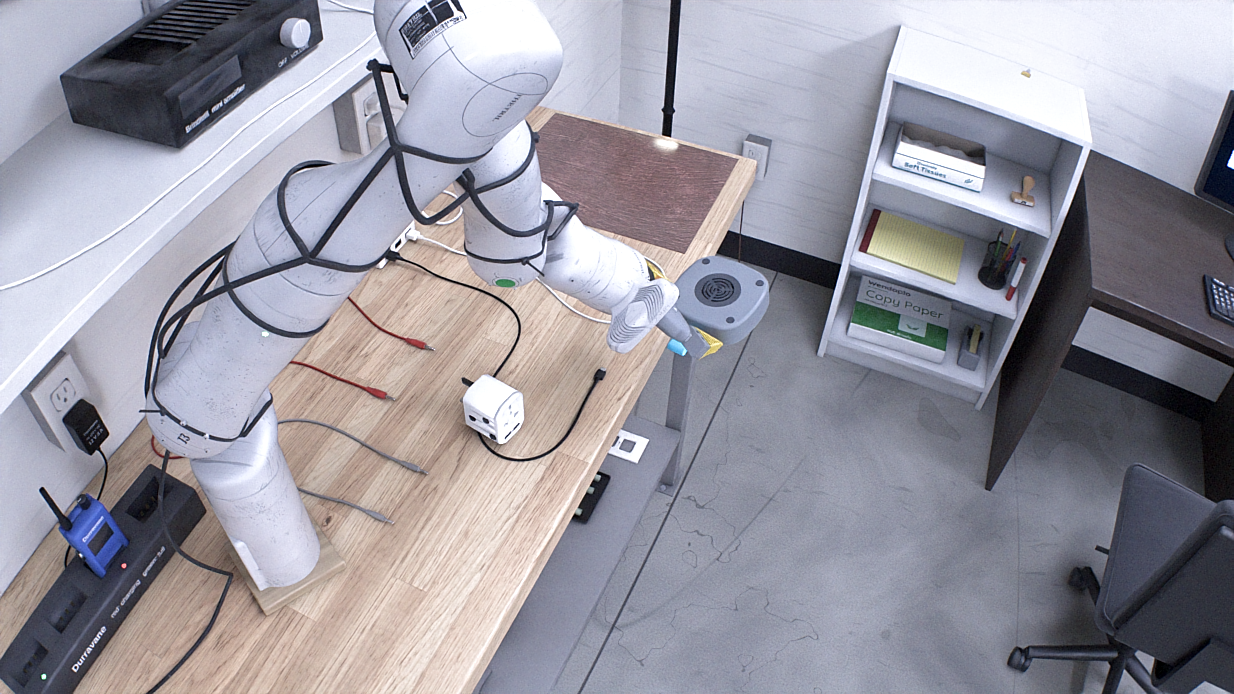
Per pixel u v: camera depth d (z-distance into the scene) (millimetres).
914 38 1894
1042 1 1709
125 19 850
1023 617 1818
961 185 1916
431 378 1151
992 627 1809
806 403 2293
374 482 1036
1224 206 1566
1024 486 2082
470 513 1006
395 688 854
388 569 954
